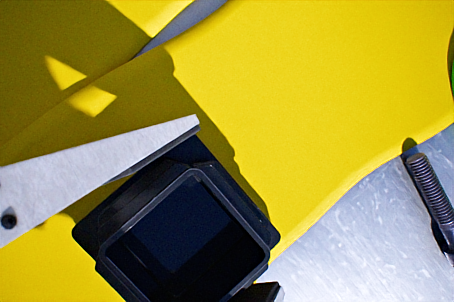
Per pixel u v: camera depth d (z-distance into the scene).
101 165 0.081
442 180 0.155
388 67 0.147
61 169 0.073
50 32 0.124
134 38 0.129
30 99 0.123
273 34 0.138
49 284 0.126
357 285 0.149
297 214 0.141
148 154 0.094
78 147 0.078
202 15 0.136
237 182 0.137
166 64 0.131
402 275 0.153
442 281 0.157
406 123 0.149
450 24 0.151
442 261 0.156
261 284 0.126
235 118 0.136
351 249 0.149
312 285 0.146
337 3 0.142
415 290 0.154
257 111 0.137
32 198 0.067
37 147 0.122
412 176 0.153
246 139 0.137
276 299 0.119
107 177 0.082
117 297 0.130
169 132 0.103
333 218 0.147
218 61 0.134
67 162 0.075
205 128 0.134
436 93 0.151
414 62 0.149
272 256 0.140
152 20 0.130
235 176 0.137
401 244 0.153
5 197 0.064
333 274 0.147
